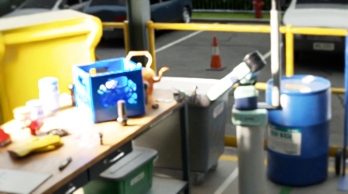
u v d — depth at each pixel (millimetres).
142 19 5277
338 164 4547
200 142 4429
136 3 5334
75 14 4617
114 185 3640
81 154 2956
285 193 4383
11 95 4303
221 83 3465
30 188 2569
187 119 4012
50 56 4385
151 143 4599
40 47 4328
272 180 4622
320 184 4494
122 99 3789
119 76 3400
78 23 4433
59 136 3203
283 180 4496
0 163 2881
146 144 4621
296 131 4340
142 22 5283
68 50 4446
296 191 4405
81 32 4342
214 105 4460
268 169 4626
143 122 3394
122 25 5438
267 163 4640
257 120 3699
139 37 5420
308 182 4455
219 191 4484
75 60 4495
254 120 3702
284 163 4452
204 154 4467
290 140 4375
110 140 3133
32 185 2600
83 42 4492
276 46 3632
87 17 4441
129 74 3420
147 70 3888
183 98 3683
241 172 3869
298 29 4780
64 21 4373
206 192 4481
